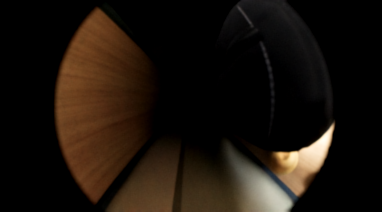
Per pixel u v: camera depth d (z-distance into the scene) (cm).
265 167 12.0
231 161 22.8
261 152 16.1
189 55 127.6
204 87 24.1
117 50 11.1
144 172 16.3
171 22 111.7
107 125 11.2
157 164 21.9
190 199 9.5
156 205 6.0
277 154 6.9
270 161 7.7
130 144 19.7
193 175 18.4
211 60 12.8
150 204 5.7
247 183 10.9
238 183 12.2
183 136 48.1
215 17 107.4
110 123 12.4
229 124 9.2
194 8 80.5
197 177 17.5
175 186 13.6
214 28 122.7
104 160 6.6
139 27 81.2
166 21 109.3
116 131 14.3
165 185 13.3
